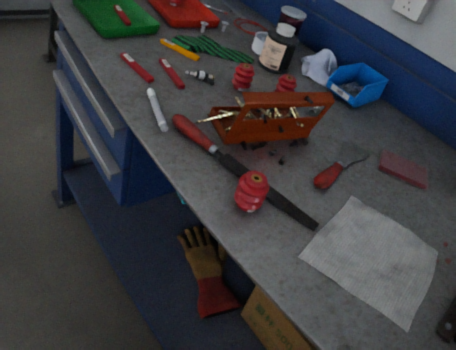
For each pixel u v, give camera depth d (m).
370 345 0.413
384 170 0.783
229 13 1.312
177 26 1.045
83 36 0.817
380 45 1.148
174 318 0.890
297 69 1.097
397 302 0.487
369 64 1.144
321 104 0.722
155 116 0.674
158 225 1.149
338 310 0.449
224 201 0.558
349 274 0.509
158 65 0.836
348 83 1.089
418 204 0.722
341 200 0.658
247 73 0.852
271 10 1.376
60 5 0.905
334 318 0.435
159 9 1.080
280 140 0.758
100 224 1.056
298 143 0.771
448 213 0.726
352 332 0.423
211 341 0.870
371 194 0.703
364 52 1.150
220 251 1.136
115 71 0.748
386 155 0.829
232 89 0.866
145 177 0.824
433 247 0.619
